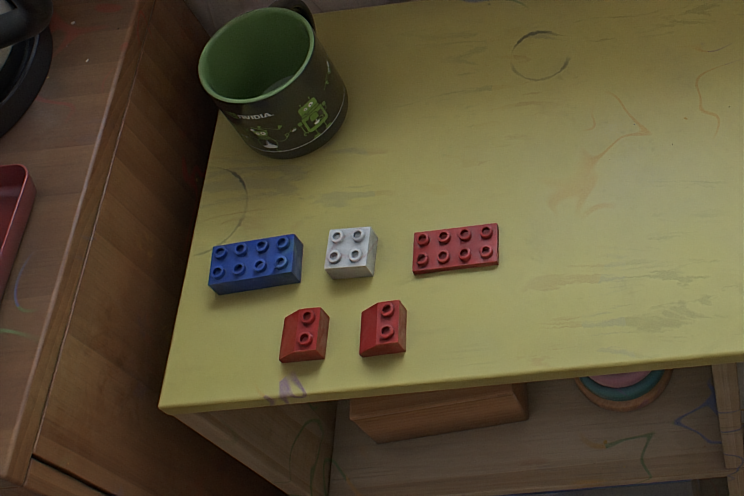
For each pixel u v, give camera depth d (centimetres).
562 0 90.8
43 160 75.7
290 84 78.0
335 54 90.9
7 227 72.5
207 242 81.3
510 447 98.3
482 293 75.4
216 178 84.8
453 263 76.4
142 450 76.8
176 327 77.3
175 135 87.4
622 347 71.5
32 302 68.7
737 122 80.9
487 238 77.2
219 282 76.8
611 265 75.2
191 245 81.4
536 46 88.2
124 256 77.5
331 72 83.0
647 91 83.8
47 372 67.0
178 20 90.4
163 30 87.5
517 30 89.5
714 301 72.5
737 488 99.8
